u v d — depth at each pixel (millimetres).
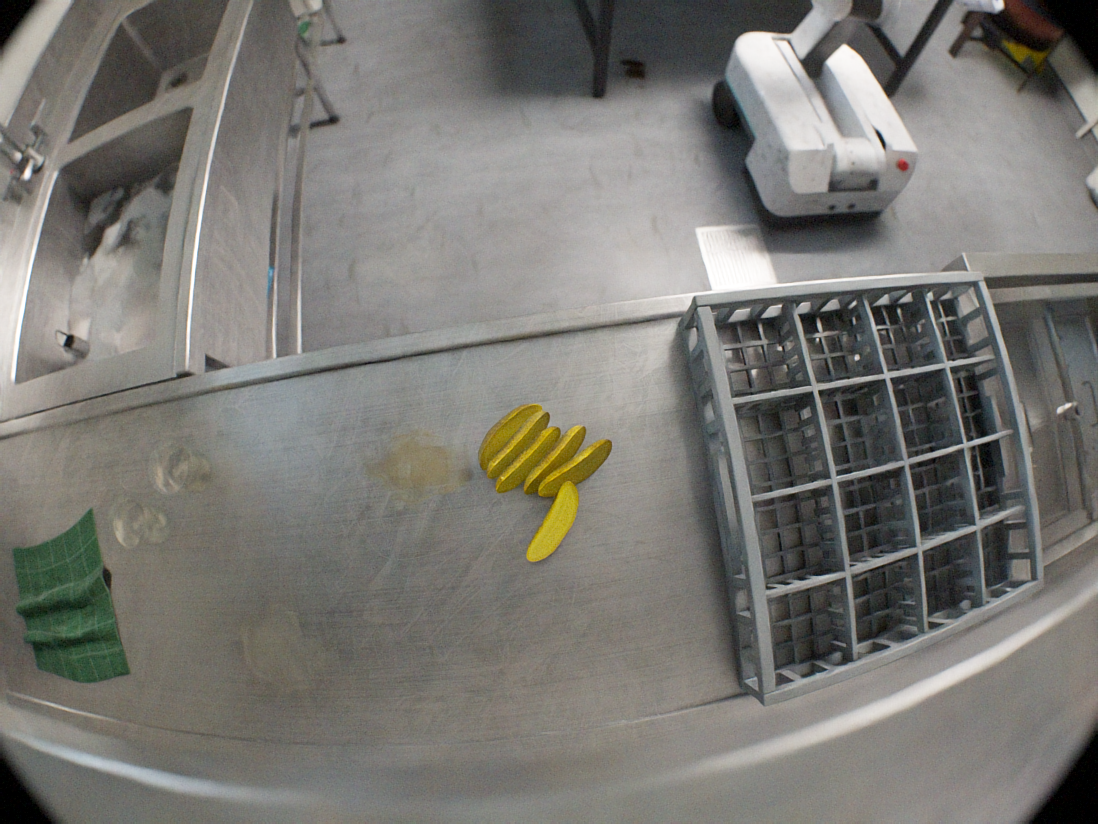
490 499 725
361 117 1881
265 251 1155
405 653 682
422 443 742
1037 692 112
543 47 1943
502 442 723
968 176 1820
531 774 130
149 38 1162
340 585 702
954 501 689
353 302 1712
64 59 919
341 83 1929
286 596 699
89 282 991
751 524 614
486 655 681
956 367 675
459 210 1775
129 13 1034
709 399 724
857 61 1489
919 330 748
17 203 855
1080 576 137
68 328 968
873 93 1455
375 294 1716
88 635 665
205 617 690
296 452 742
